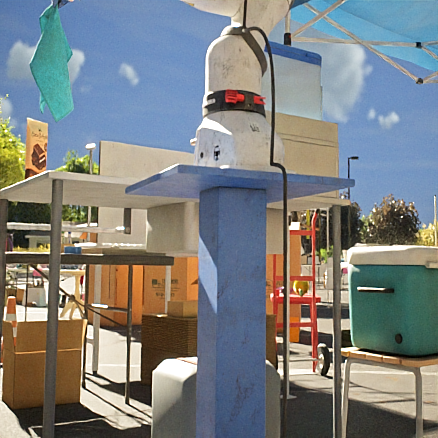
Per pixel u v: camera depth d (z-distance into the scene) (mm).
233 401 1114
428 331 2456
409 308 2440
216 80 1178
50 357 1371
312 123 1831
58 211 1404
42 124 1863
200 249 1205
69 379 3757
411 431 3200
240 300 1136
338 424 1824
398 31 5025
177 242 1884
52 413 1364
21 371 3609
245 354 1131
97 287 4842
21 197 1793
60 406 3665
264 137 1101
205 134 1168
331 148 1866
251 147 1084
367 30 4853
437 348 2494
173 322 4185
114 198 1789
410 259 2450
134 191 1232
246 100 1148
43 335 3686
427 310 2458
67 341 3764
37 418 3372
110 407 3655
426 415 3555
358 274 2642
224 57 1175
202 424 1152
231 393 1114
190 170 989
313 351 4897
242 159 1076
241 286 1139
